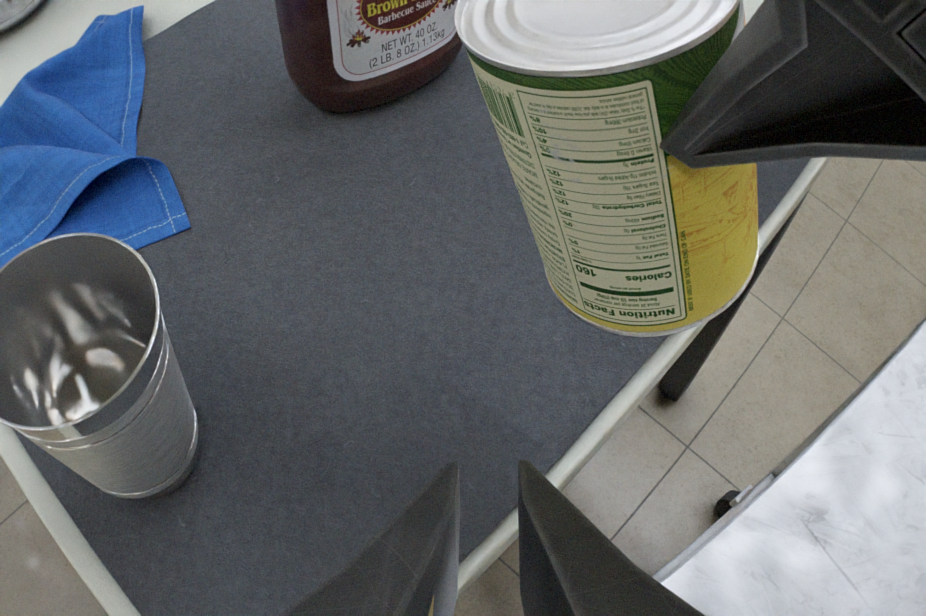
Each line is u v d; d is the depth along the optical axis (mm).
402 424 329
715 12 159
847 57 122
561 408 334
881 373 379
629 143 172
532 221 225
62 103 397
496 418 331
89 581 287
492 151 413
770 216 403
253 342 347
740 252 214
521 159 198
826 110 137
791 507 337
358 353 347
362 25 373
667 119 166
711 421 1150
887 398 370
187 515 303
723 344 1226
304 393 335
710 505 1074
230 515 304
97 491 306
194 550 294
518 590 1007
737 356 1214
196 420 307
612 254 205
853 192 1433
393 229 385
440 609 100
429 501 107
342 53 383
